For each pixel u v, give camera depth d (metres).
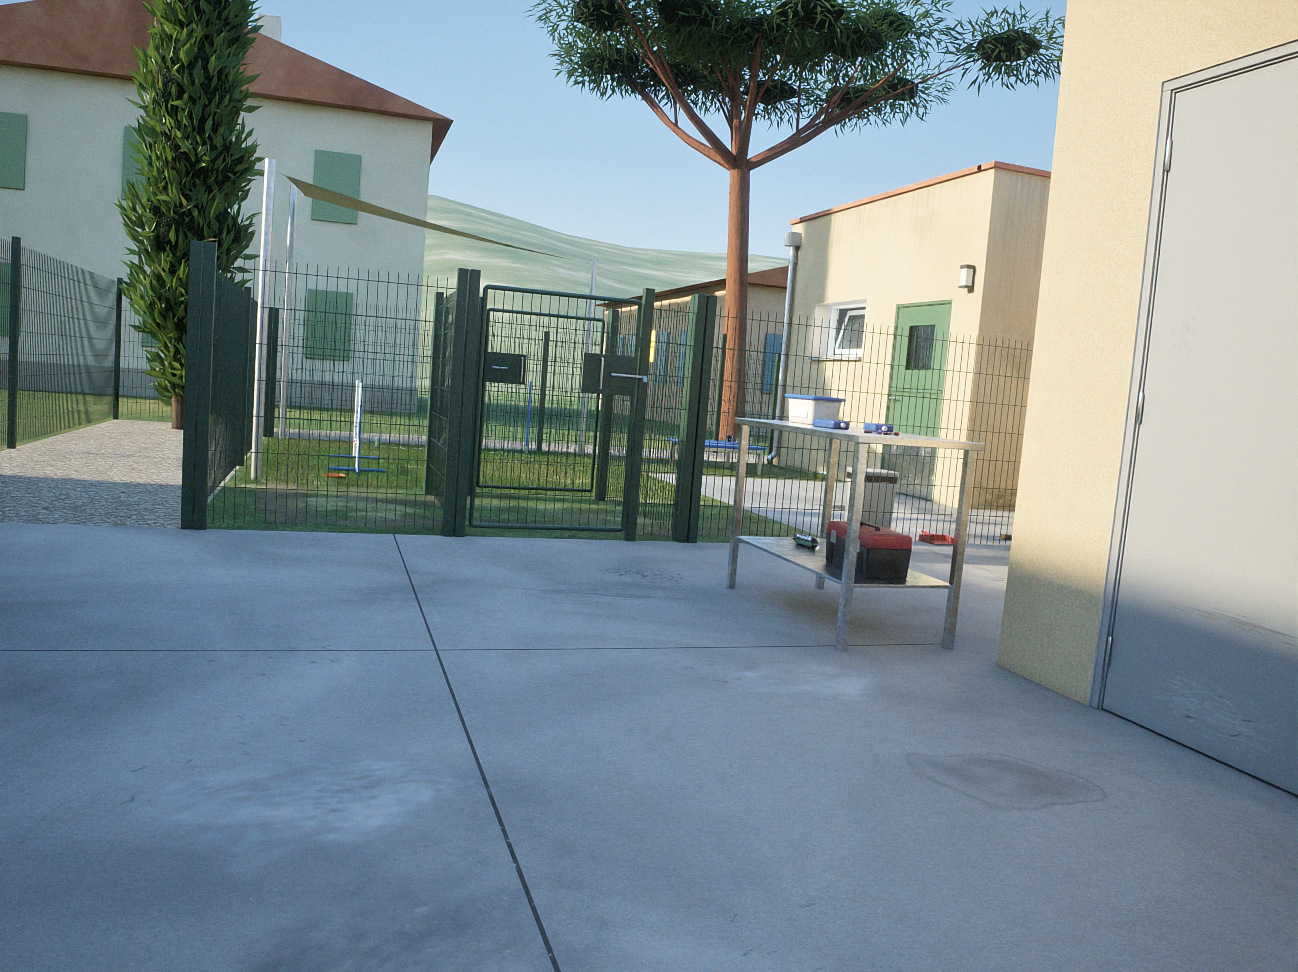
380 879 1.839
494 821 2.125
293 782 2.231
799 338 13.183
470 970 1.576
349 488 7.554
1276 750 2.647
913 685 3.418
